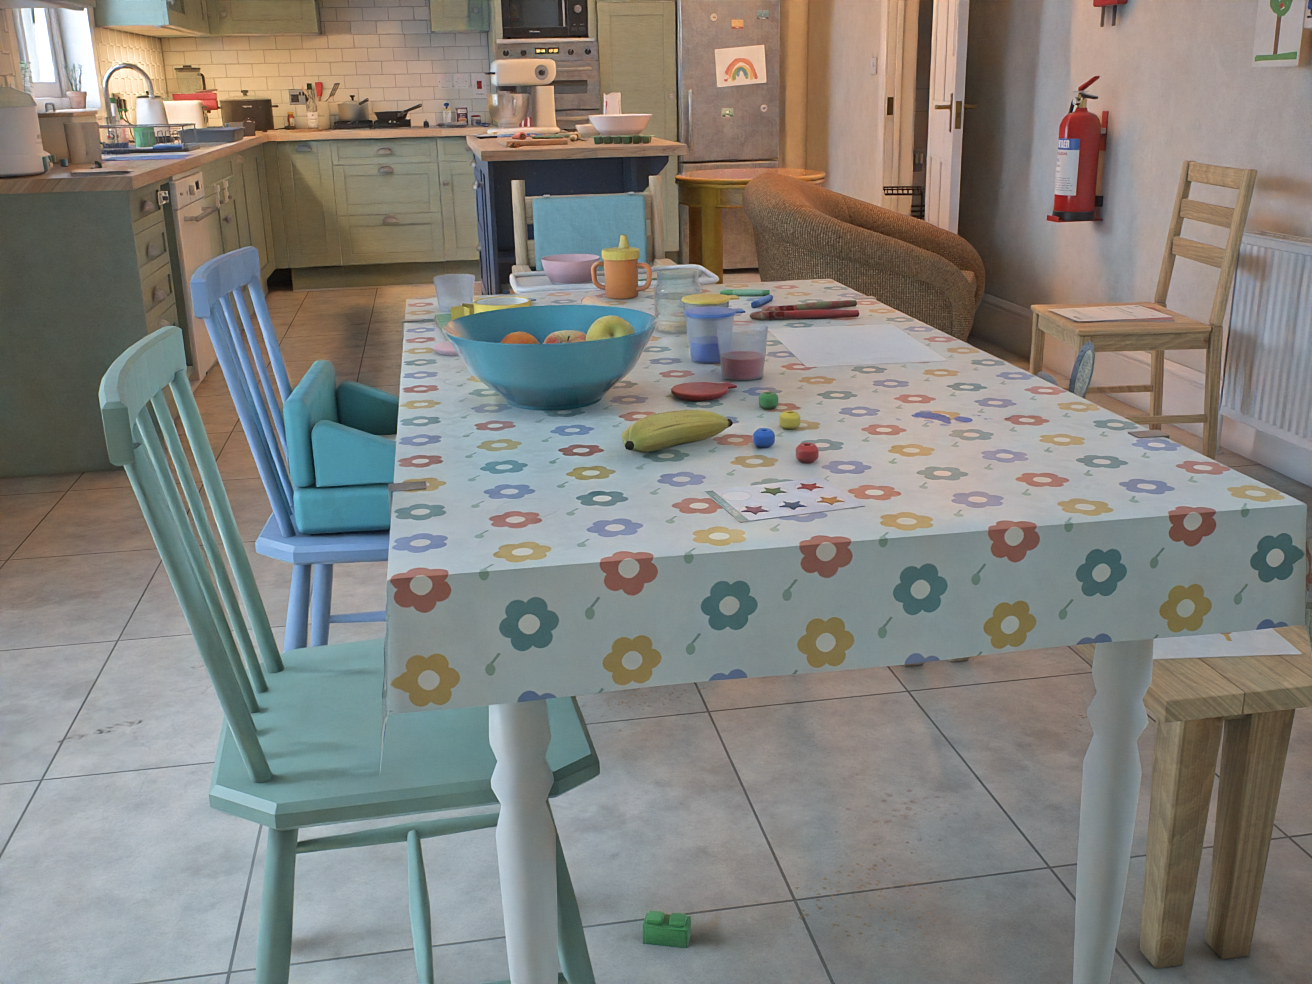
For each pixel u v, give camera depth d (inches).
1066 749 89.48
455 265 302.62
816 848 78.63
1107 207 184.77
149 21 238.56
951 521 47.00
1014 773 86.56
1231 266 140.12
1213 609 48.57
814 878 75.70
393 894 75.06
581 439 58.82
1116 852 55.55
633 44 291.86
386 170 290.10
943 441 57.26
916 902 73.30
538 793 49.72
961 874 75.77
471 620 43.63
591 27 289.04
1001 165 217.88
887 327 83.22
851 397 65.46
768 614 45.53
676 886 75.23
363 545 80.26
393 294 291.06
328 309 273.27
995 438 57.56
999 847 78.33
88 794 86.47
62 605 118.47
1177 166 166.79
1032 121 205.63
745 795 84.62
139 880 76.92
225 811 52.53
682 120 295.28
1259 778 64.45
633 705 97.14
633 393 67.27
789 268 187.07
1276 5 141.43
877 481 51.82
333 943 70.88
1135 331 141.81
